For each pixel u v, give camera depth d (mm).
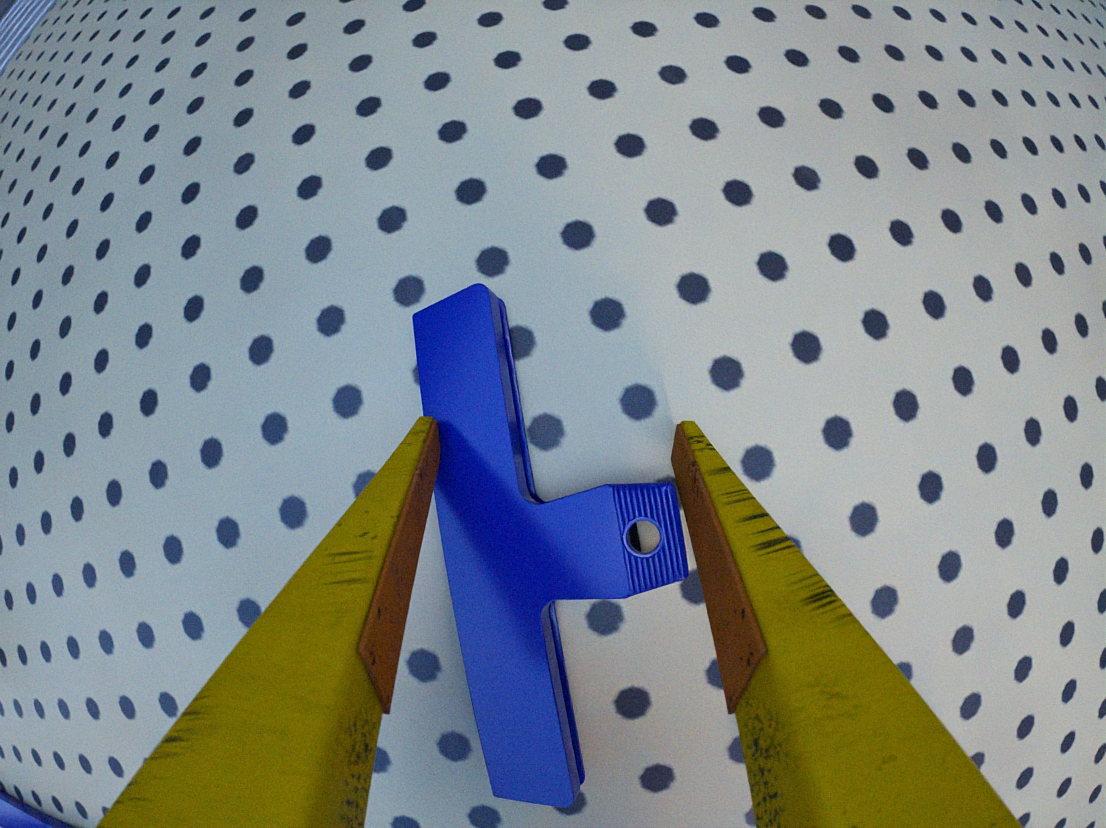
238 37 192
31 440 169
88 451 165
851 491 147
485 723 133
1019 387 148
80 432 167
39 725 149
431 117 174
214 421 163
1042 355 148
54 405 170
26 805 139
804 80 169
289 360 164
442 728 145
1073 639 131
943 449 147
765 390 153
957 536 143
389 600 92
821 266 158
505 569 136
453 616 149
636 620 146
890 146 163
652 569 126
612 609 147
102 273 177
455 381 145
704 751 139
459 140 172
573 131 170
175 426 164
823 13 175
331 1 190
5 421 172
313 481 158
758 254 160
